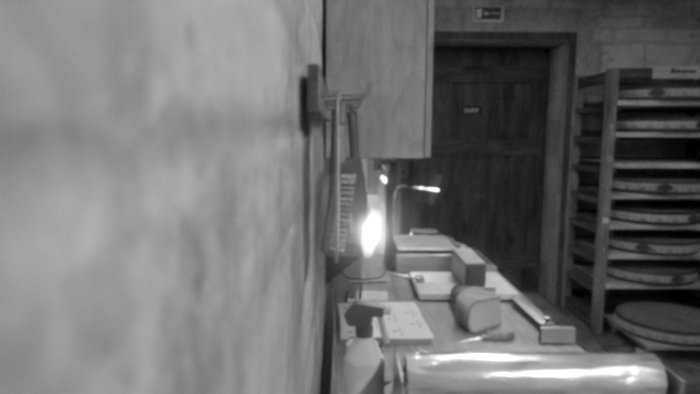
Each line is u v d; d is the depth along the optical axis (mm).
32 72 115
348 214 1190
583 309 4228
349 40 1616
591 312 4086
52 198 124
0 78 104
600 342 3878
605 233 3948
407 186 2015
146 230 185
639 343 3606
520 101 4895
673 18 4401
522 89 4882
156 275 194
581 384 972
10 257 109
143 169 182
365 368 1082
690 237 4096
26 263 114
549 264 4810
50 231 124
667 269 4025
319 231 1417
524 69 4843
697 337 3488
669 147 4534
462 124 4917
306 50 917
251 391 376
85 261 141
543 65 4858
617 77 3810
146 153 185
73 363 135
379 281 2156
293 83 698
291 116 662
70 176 133
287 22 601
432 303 1910
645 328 3614
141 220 180
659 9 4389
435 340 1574
